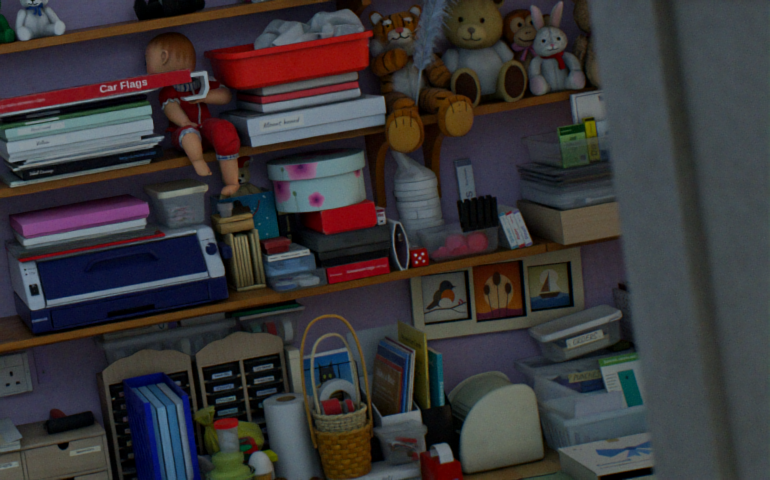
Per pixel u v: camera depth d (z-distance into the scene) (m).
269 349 4.011
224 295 3.815
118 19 4.064
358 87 4.145
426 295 4.169
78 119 3.816
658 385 1.397
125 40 4.068
